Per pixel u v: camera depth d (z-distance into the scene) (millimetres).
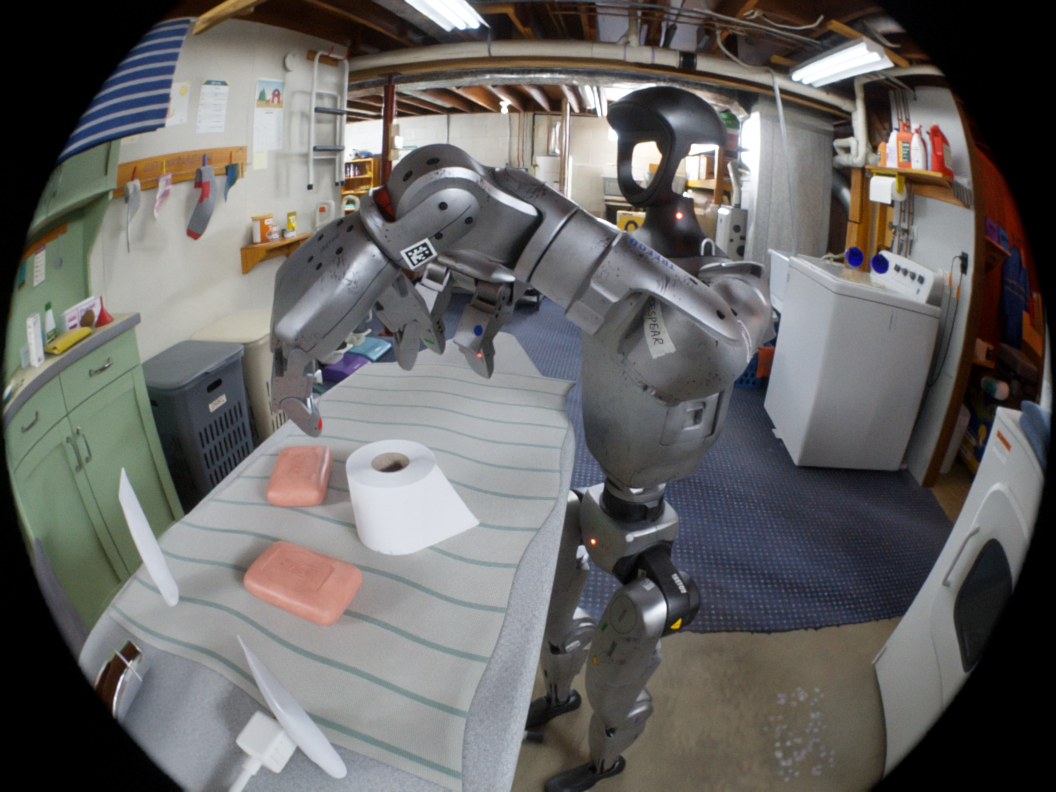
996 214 1866
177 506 1463
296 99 2312
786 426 2384
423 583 388
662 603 617
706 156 5305
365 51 2860
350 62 2805
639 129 498
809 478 2125
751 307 354
